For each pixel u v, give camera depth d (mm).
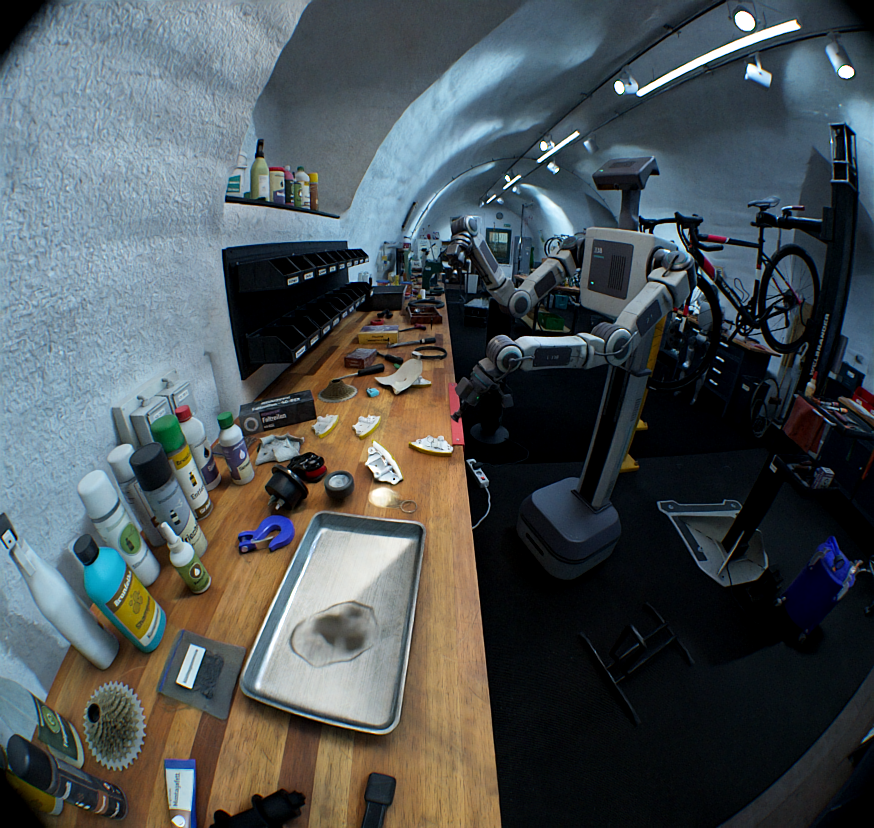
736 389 2682
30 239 146
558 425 2605
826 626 732
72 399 324
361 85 1310
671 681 855
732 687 736
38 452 245
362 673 334
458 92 1715
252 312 908
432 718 291
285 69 1013
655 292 710
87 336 335
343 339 1572
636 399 1138
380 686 321
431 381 1133
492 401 2249
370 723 278
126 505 491
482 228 11752
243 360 877
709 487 1878
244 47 334
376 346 1472
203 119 388
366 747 252
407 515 590
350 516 539
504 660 1040
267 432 809
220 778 171
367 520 539
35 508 231
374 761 239
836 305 669
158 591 363
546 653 1055
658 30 958
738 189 2193
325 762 228
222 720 236
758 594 1067
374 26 928
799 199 1458
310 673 322
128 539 333
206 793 146
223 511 548
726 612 1055
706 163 2314
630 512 1726
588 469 1396
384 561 495
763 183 1783
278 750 227
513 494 1882
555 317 4917
